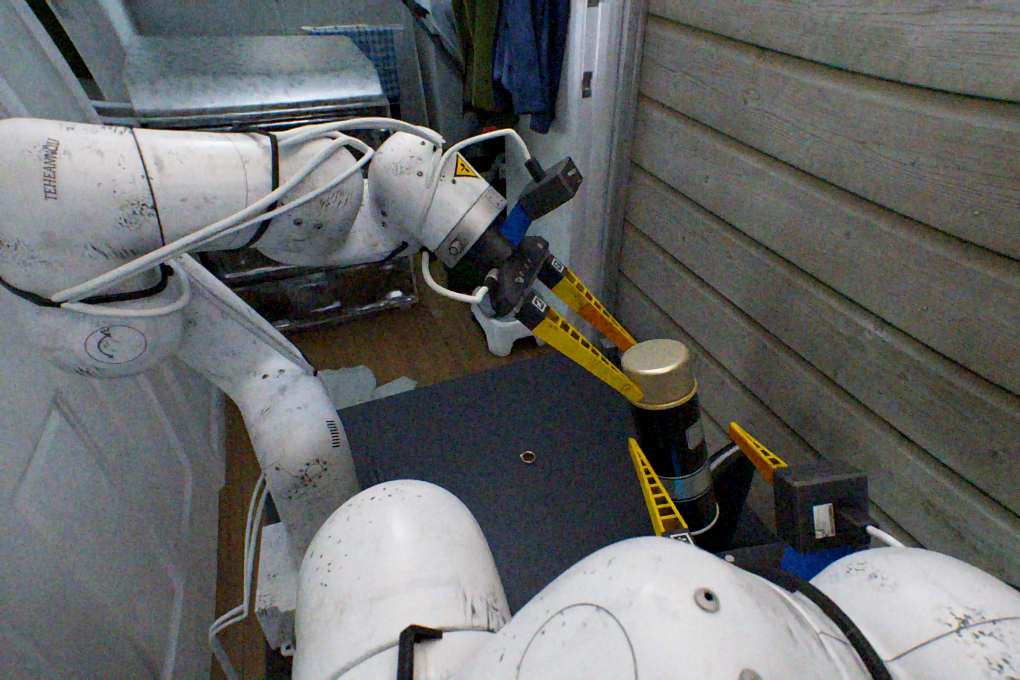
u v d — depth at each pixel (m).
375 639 0.198
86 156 0.366
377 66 3.081
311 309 2.417
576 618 0.154
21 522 0.863
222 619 0.691
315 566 0.234
